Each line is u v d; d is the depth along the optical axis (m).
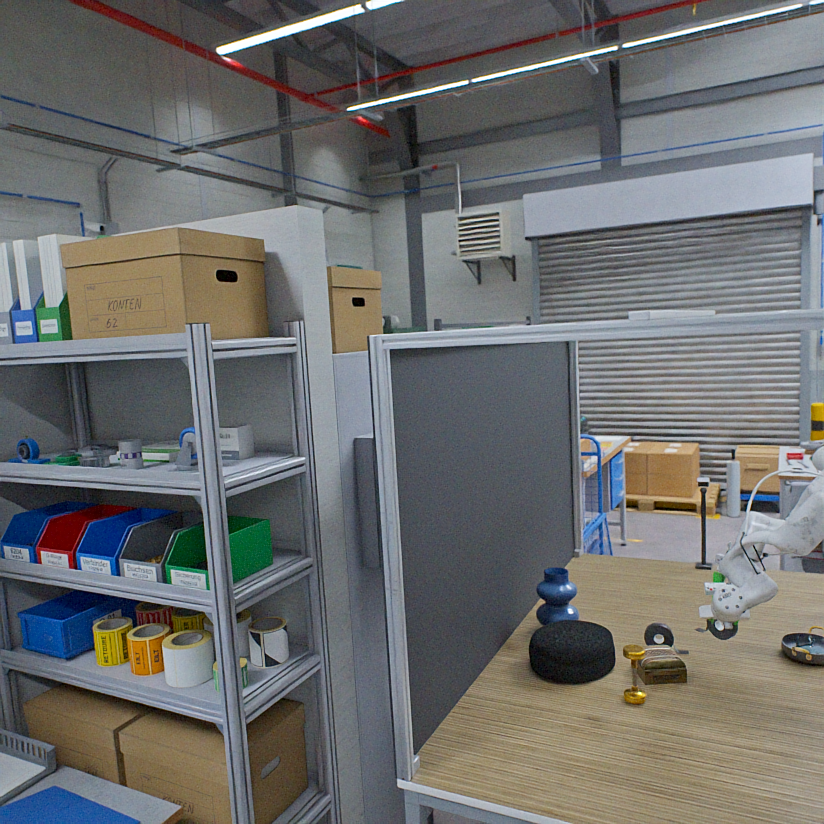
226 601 1.665
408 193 8.835
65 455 1.984
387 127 8.849
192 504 2.212
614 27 7.499
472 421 2.014
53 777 1.899
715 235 7.240
